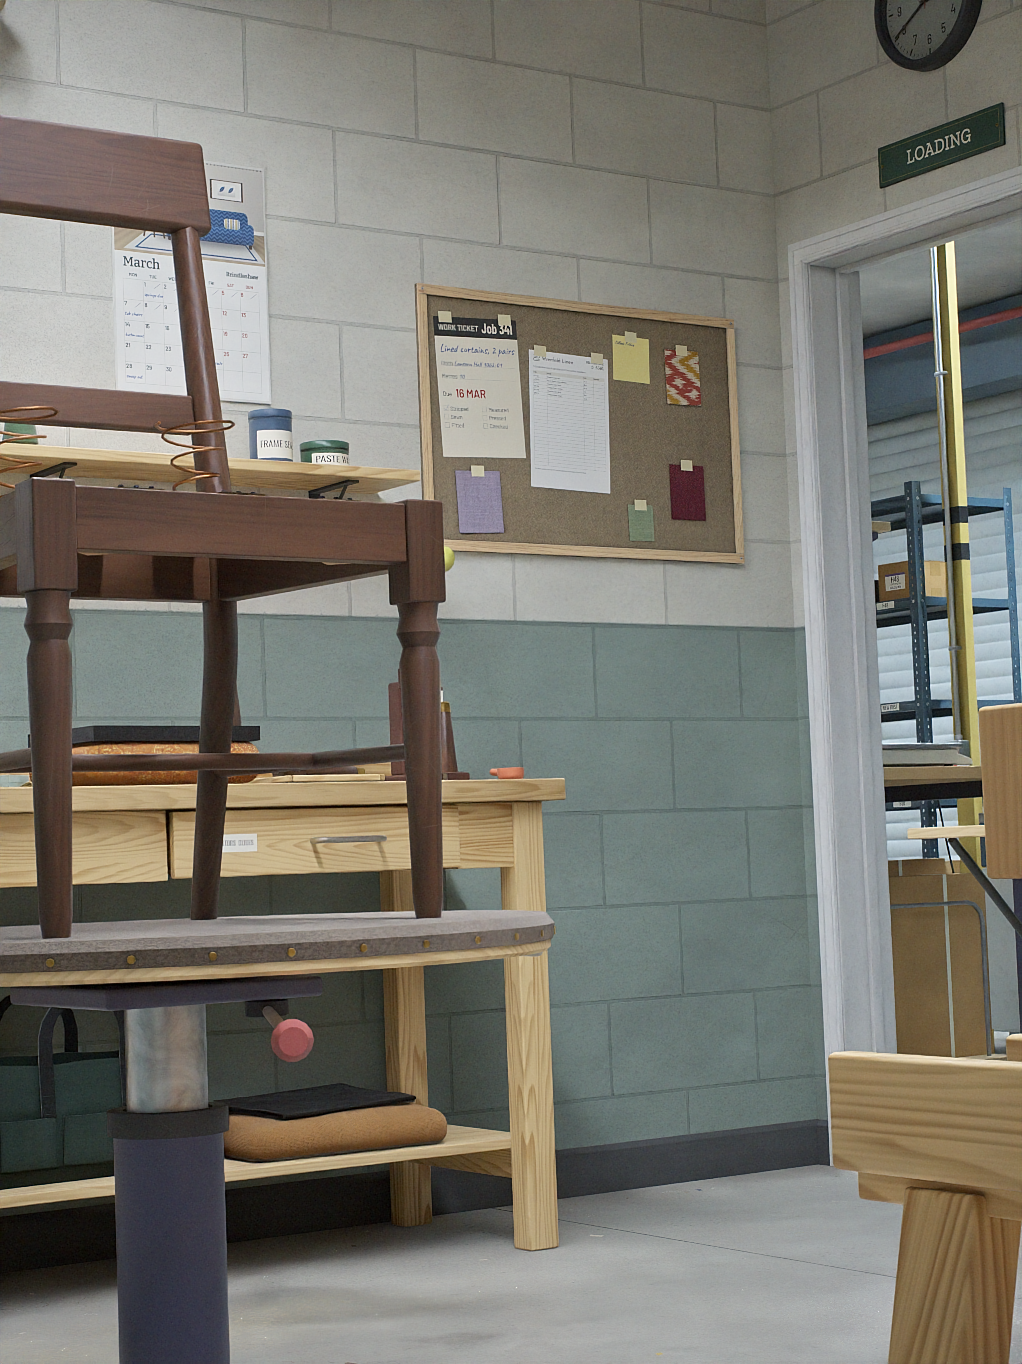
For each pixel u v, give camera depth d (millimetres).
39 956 2168
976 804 8011
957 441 8092
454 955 2312
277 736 4937
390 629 5105
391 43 5220
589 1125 5287
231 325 4945
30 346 4704
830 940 5592
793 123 5735
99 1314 4058
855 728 5653
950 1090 1414
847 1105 1485
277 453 4818
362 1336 3784
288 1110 4455
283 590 2738
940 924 6263
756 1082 5551
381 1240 4735
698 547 5567
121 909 4718
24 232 4716
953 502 8093
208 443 2846
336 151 5122
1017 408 10771
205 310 2891
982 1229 1414
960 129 5274
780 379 5755
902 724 11339
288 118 5064
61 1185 4155
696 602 5563
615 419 5463
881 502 8304
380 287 5157
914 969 6201
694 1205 5042
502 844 4574
